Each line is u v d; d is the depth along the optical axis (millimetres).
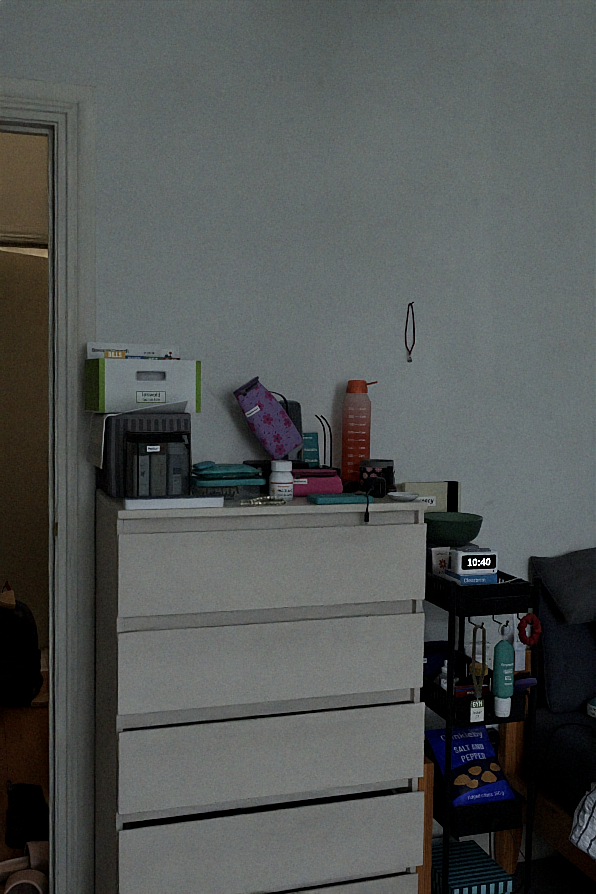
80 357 2326
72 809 2396
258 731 2085
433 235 2615
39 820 2847
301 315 2513
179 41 2369
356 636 2158
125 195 2353
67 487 2338
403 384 2616
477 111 2631
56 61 2282
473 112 2628
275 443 2367
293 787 2119
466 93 2618
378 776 2182
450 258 2635
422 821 2216
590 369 2798
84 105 2288
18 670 4028
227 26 2403
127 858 2005
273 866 2108
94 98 2294
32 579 4831
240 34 2415
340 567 2135
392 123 2557
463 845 2522
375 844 2183
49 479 2382
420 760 2213
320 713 2128
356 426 2443
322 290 2526
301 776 2124
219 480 2119
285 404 2397
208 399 2451
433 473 2662
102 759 2253
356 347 2567
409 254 2597
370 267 2564
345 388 2565
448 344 2650
